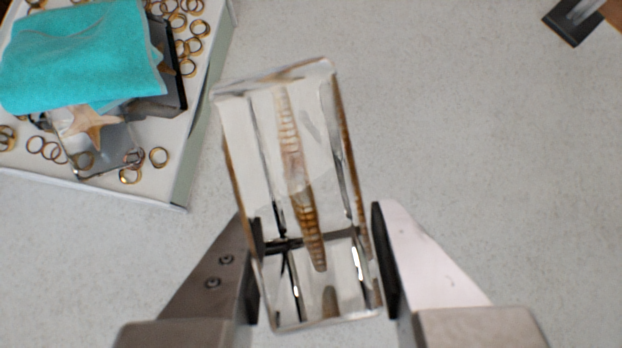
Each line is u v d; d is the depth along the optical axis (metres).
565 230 0.495
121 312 0.477
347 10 0.552
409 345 0.075
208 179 0.507
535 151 0.514
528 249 0.491
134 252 0.490
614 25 1.380
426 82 0.532
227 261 0.093
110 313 0.477
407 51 0.540
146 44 0.399
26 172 0.416
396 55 0.539
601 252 0.490
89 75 0.361
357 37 0.544
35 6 0.457
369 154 0.513
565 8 0.540
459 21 0.549
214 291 0.085
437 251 0.092
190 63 0.458
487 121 0.522
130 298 0.480
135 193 0.430
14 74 0.357
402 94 0.529
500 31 0.546
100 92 0.358
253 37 0.544
